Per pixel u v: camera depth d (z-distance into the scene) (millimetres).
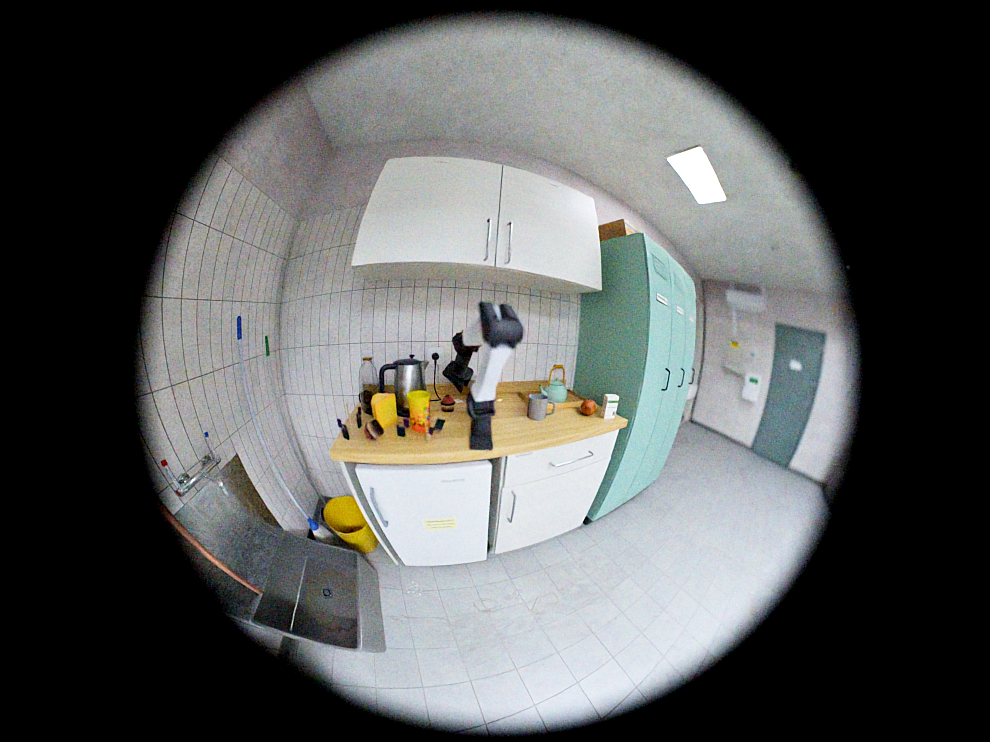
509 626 369
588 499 953
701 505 838
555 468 783
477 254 713
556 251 808
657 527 870
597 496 1063
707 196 444
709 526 567
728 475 968
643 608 263
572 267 849
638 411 884
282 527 341
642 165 599
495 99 307
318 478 920
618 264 912
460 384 874
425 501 632
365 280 849
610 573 629
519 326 547
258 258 316
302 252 629
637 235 729
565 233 801
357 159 522
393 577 587
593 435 785
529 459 725
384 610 328
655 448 1101
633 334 894
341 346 878
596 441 832
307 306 744
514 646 235
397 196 539
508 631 335
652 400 921
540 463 748
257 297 405
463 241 684
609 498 1024
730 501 634
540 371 1277
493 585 669
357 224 733
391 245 600
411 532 645
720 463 1240
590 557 812
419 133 554
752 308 1064
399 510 606
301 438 846
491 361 580
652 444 1058
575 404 1033
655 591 337
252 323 406
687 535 631
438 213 621
